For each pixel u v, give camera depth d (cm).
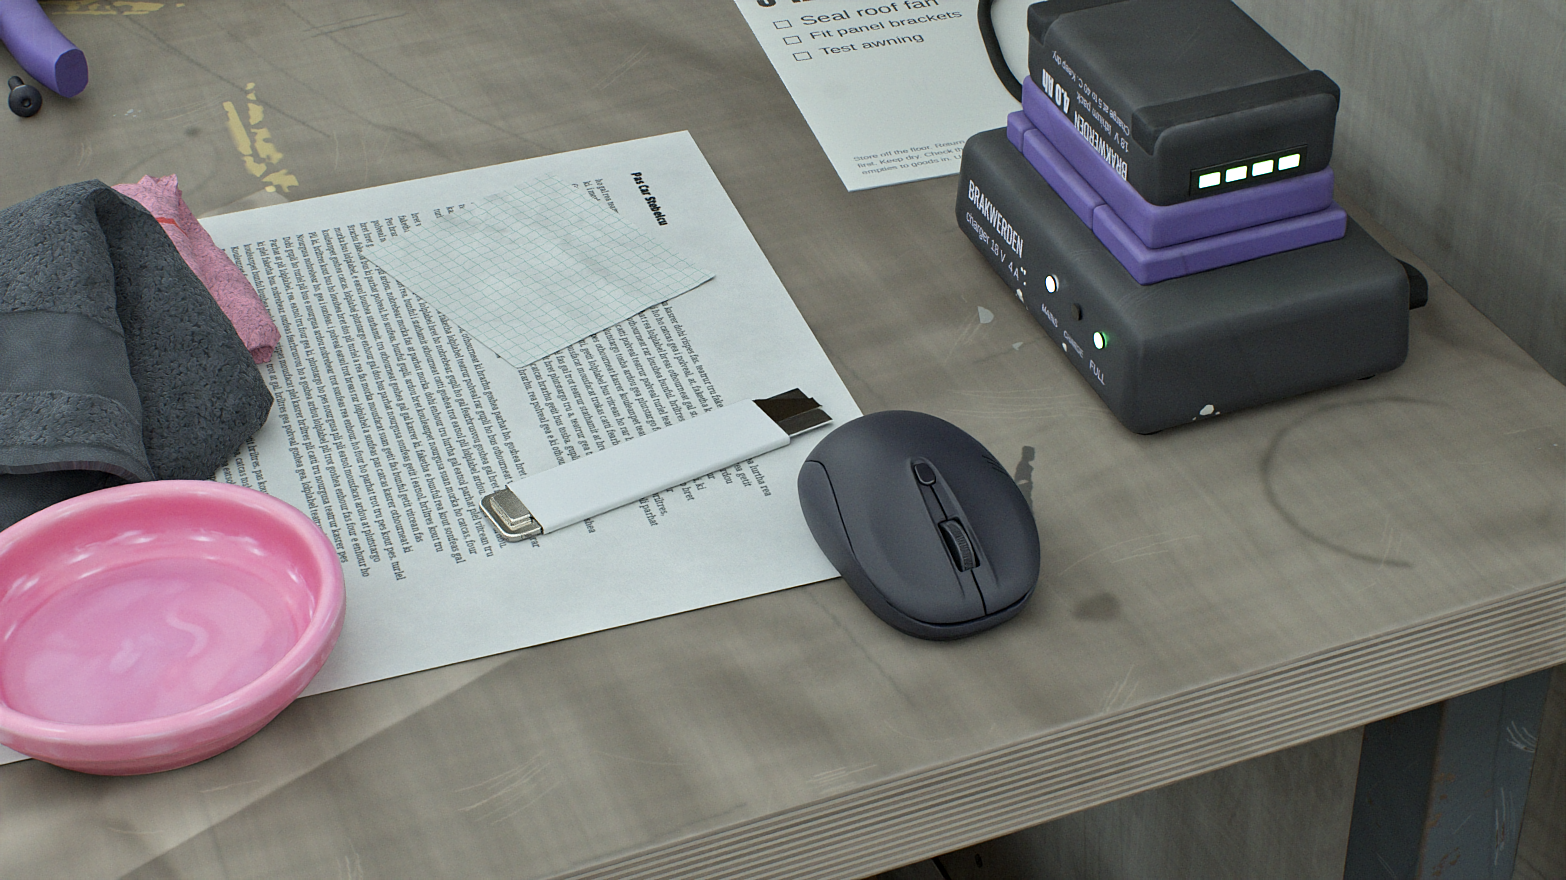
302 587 82.8
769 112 110.0
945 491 82.8
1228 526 86.6
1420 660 83.6
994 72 112.1
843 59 113.4
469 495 88.9
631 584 84.8
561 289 99.0
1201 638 82.1
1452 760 93.3
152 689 79.9
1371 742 97.2
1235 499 87.8
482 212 103.7
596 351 95.7
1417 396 92.3
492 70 113.7
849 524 82.3
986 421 91.7
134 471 85.1
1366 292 90.0
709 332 96.5
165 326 90.4
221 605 83.1
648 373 94.5
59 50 110.2
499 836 75.8
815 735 78.9
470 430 91.9
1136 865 151.8
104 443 85.0
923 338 96.0
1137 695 80.0
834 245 101.4
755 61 113.7
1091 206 92.0
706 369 94.6
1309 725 83.3
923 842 79.5
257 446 91.5
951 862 183.7
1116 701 79.8
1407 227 107.8
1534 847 109.9
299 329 97.4
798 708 79.9
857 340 96.0
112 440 85.4
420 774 78.0
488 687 81.1
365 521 87.9
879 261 100.4
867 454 83.5
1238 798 136.5
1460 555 85.1
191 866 75.1
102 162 108.1
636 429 91.7
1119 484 88.6
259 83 113.3
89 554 84.5
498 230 102.6
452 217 103.5
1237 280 89.9
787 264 100.4
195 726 75.6
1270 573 84.6
